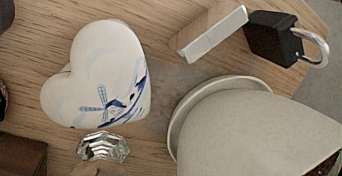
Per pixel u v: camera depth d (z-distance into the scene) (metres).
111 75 0.102
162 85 0.166
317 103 0.237
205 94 0.177
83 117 0.112
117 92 0.108
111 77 0.103
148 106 0.131
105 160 0.147
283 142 0.079
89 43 0.095
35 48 0.128
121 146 0.186
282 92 0.207
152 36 0.144
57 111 0.108
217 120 0.118
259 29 0.131
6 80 0.133
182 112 0.182
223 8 0.121
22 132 0.158
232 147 0.093
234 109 0.118
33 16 0.118
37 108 0.151
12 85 0.136
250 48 0.166
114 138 0.179
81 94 0.103
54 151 0.176
